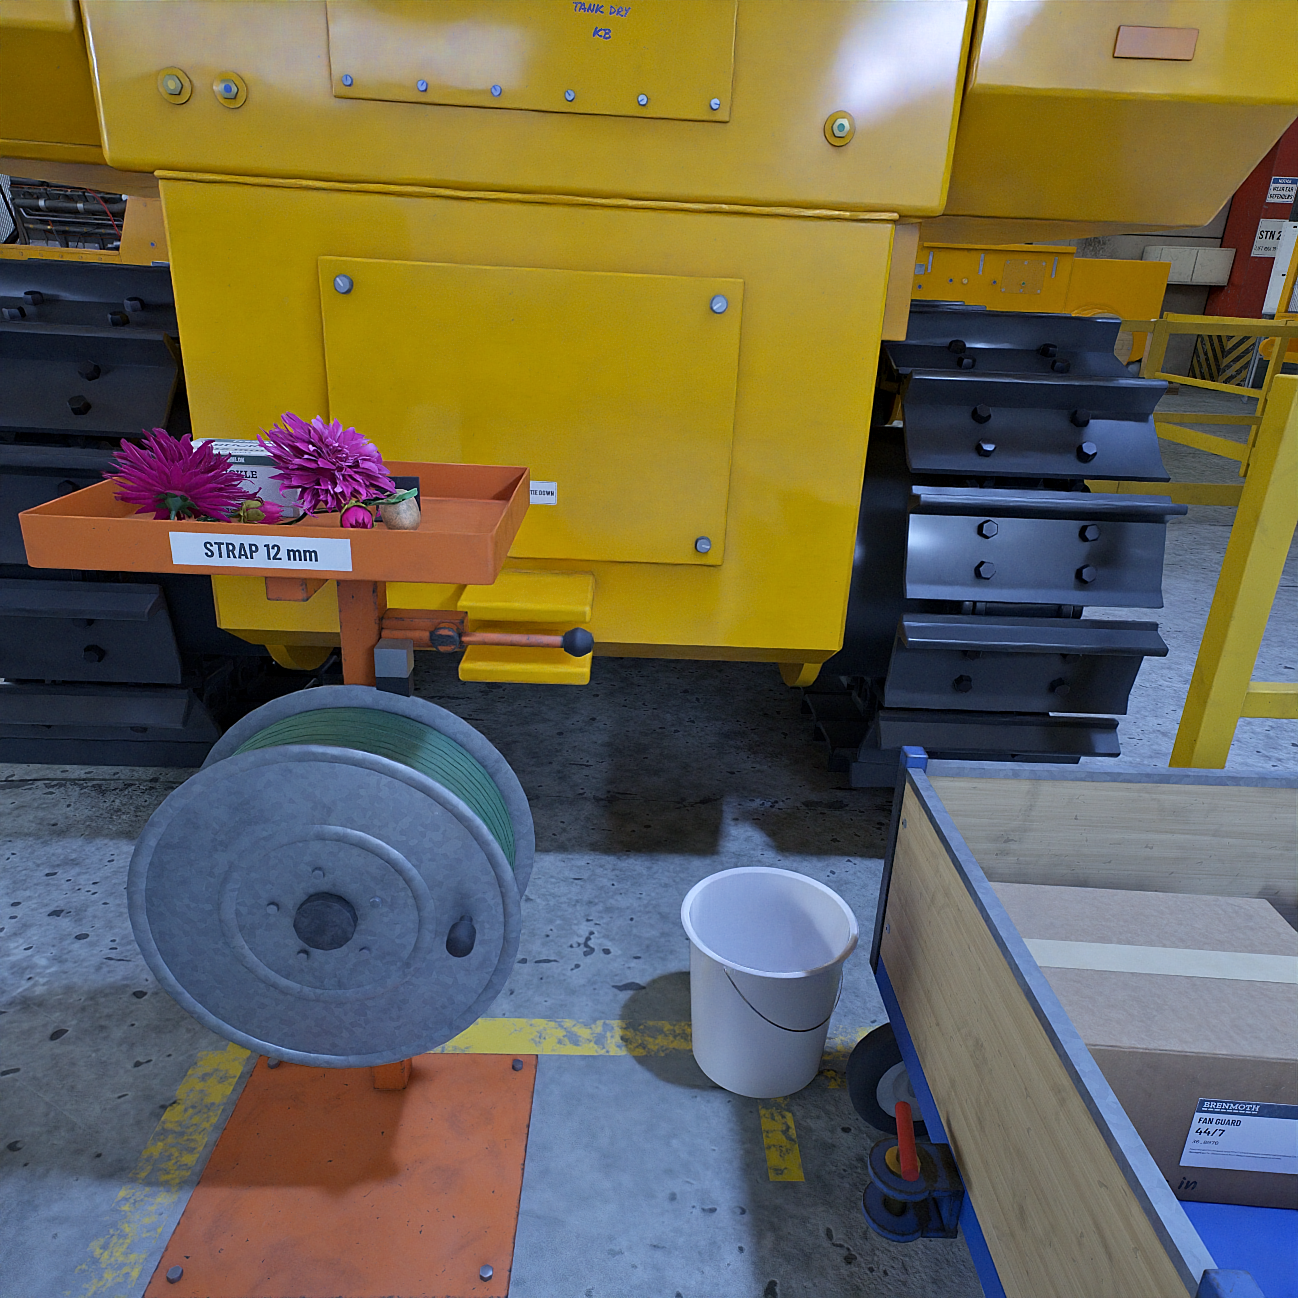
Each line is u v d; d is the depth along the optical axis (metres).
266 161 1.504
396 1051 1.207
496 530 0.909
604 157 1.513
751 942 1.689
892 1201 1.082
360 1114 1.451
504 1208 1.318
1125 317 8.508
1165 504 1.802
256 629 1.777
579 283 1.558
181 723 1.928
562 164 1.515
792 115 1.499
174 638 1.879
